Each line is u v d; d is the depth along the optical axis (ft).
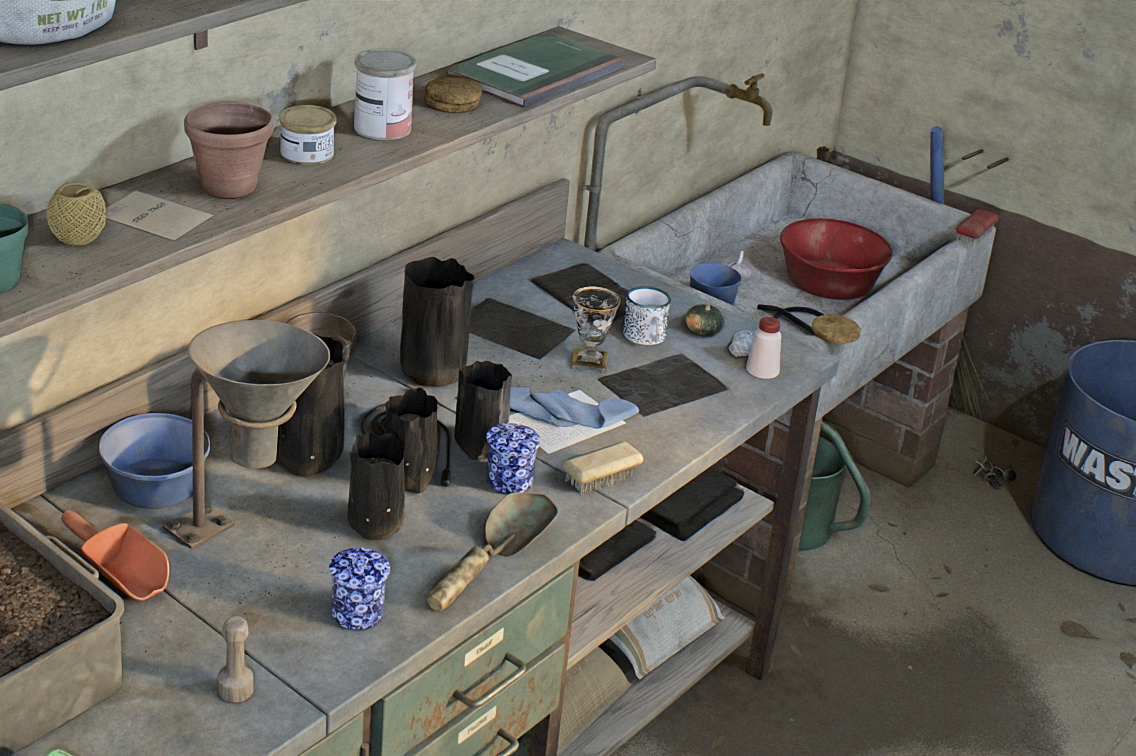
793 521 10.606
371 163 8.798
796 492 10.488
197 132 8.174
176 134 8.698
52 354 8.534
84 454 8.784
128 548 8.136
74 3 7.011
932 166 12.741
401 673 7.539
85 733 7.055
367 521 8.307
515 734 8.582
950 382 13.112
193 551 8.244
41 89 7.958
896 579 12.108
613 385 9.780
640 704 10.302
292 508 8.599
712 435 9.317
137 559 8.080
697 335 10.354
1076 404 12.029
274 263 9.576
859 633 11.545
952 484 13.241
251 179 8.346
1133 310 12.866
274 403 7.510
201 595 7.932
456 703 8.024
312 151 8.725
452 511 8.609
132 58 8.317
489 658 8.121
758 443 11.277
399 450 8.388
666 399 9.646
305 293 9.861
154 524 8.439
